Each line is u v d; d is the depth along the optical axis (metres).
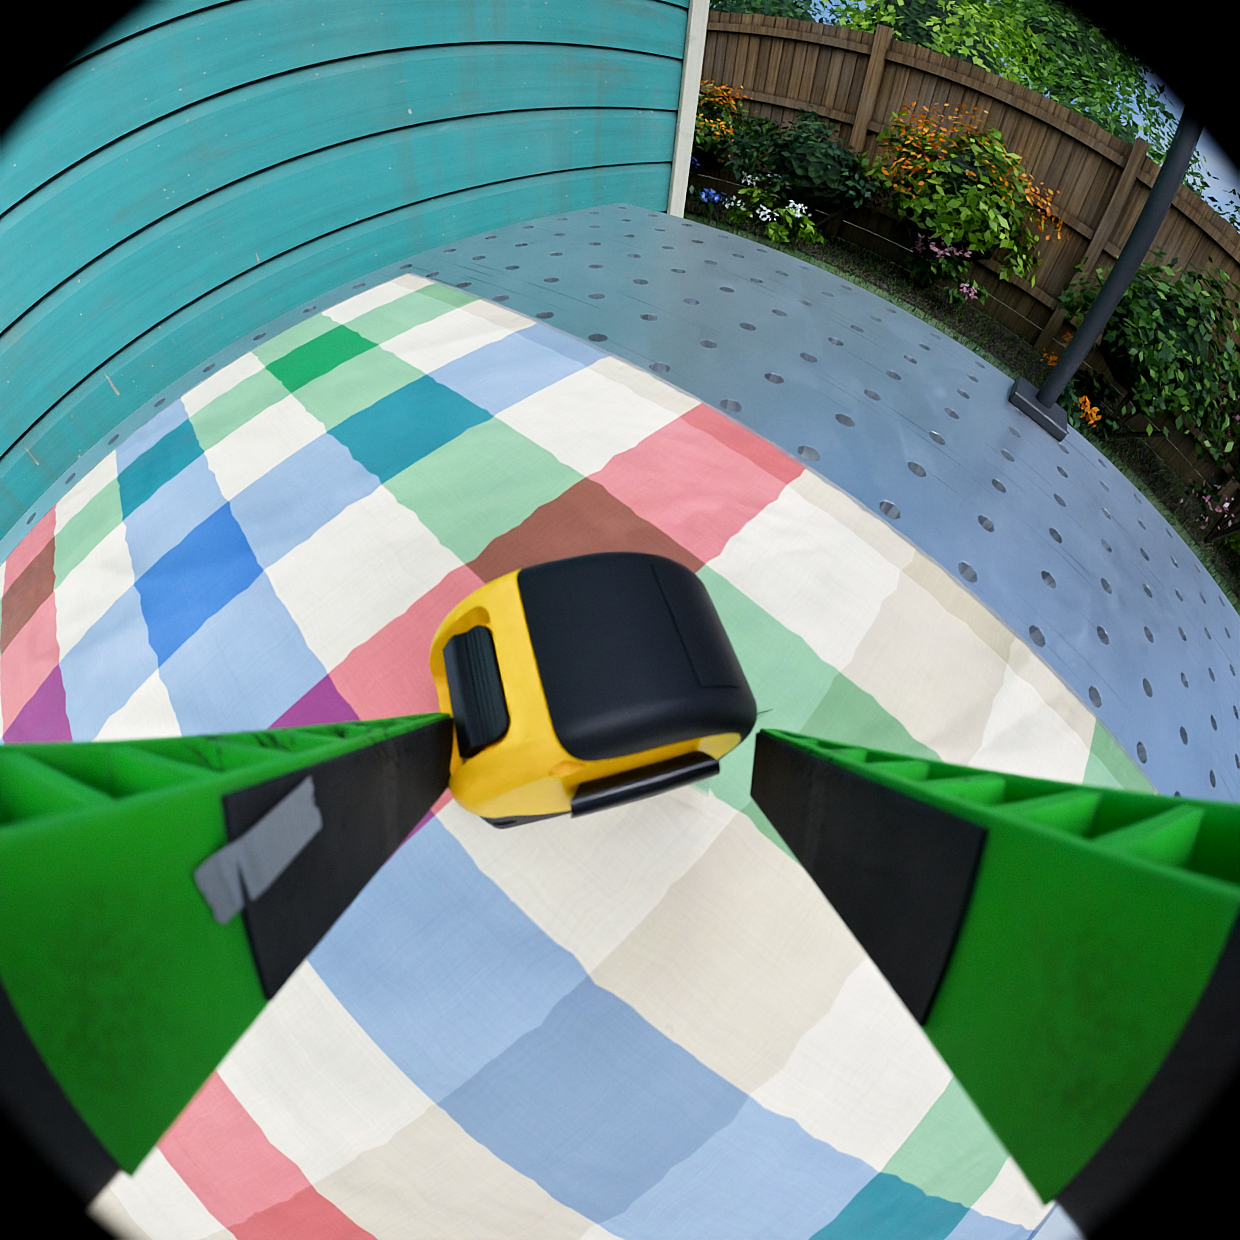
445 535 0.189
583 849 0.135
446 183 0.486
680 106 0.585
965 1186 0.064
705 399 0.243
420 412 0.229
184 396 0.254
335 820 0.054
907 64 1.297
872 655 0.170
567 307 0.294
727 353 0.271
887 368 0.286
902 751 0.152
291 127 0.281
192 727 0.143
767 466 0.217
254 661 0.158
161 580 0.174
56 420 0.290
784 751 0.090
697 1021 0.110
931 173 1.604
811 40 1.514
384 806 0.070
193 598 0.170
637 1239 0.069
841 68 1.616
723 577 0.184
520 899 0.127
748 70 2.005
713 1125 0.093
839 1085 0.097
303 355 0.268
